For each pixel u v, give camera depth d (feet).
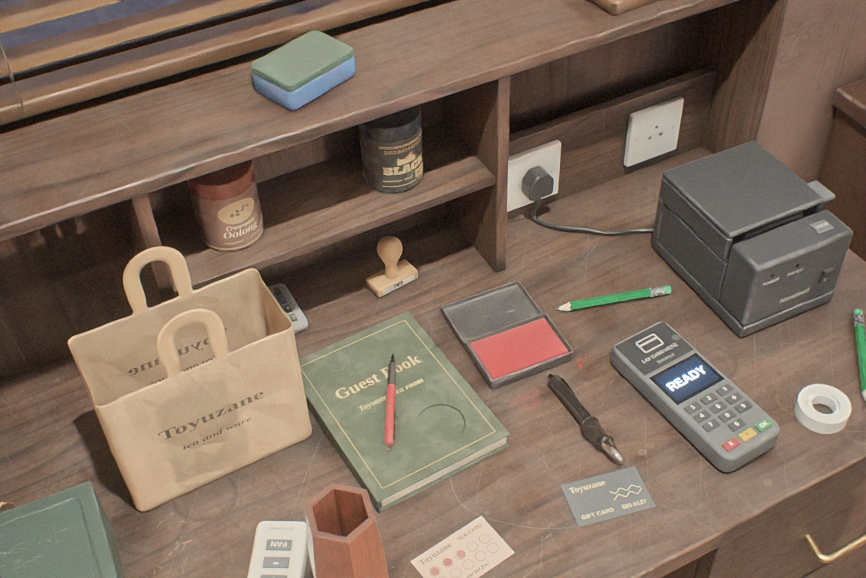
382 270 4.405
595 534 3.522
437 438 3.741
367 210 3.973
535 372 4.029
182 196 3.983
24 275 3.865
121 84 3.705
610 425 3.850
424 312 4.297
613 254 4.513
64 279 3.961
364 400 3.878
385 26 3.920
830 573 4.451
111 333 3.515
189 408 3.436
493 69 3.698
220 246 3.806
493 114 3.915
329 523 3.136
